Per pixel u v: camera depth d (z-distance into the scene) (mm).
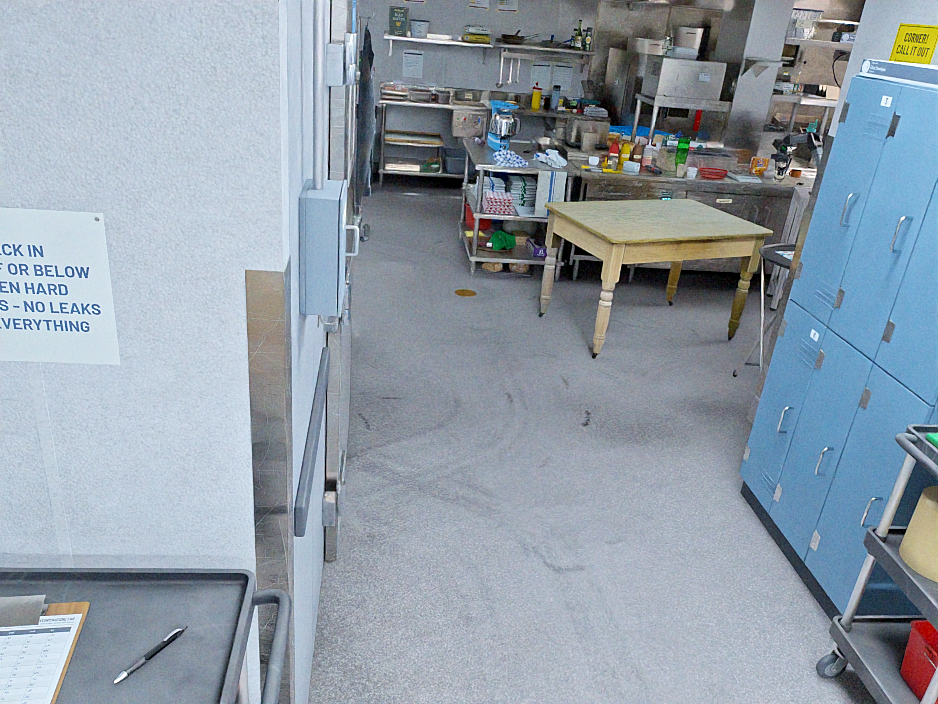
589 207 4925
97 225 1182
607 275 4424
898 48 3066
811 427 2878
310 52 1567
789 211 5748
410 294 5400
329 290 1529
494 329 4958
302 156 1487
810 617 2781
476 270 5985
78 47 1077
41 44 1071
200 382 1316
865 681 2291
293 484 1563
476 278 5830
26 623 1269
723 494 3456
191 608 1339
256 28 1087
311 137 1665
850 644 2368
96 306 1238
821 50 8715
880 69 2575
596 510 3262
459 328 4923
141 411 1329
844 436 2676
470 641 2537
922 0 2942
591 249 4546
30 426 1322
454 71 8452
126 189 1166
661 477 3539
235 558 1484
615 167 5690
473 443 3666
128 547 1450
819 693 2465
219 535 1457
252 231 1212
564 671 2456
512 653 2506
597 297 5680
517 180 5874
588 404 4130
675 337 5102
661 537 3132
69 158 1139
